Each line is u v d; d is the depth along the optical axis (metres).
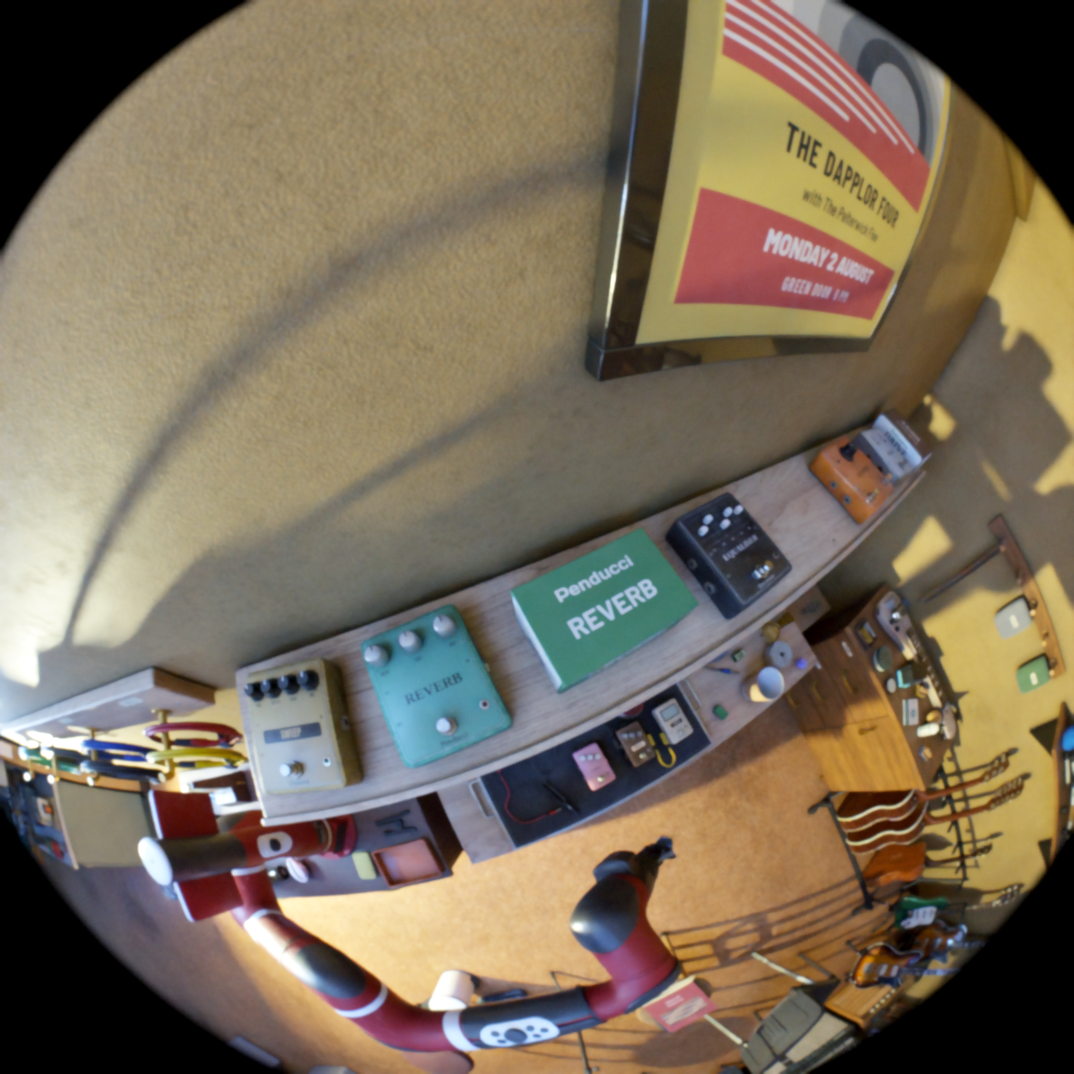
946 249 0.178
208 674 0.275
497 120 0.073
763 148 0.086
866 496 0.395
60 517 0.077
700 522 0.360
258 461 0.149
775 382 0.298
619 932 0.234
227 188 0.051
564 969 0.813
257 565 0.203
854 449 0.418
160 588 0.163
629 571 0.301
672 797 1.357
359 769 0.244
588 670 0.255
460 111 0.066
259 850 0.359
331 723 0.240
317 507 0.194
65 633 0.112
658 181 0.100
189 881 0.177
